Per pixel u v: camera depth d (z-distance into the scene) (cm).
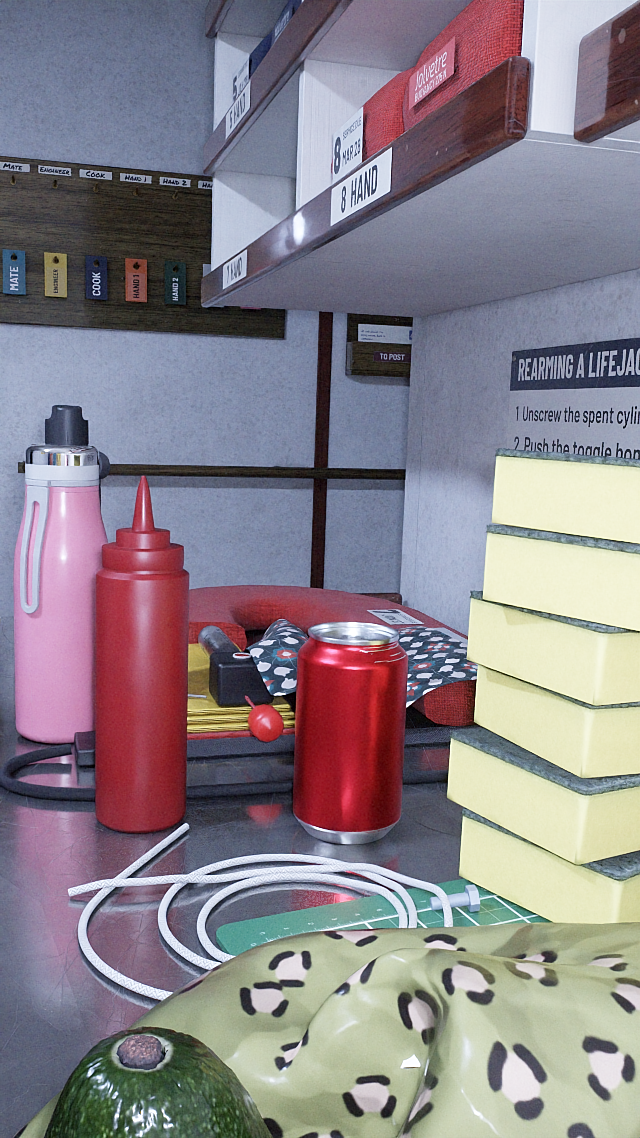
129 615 58.4
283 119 97.2
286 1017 28.0
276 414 231.2
